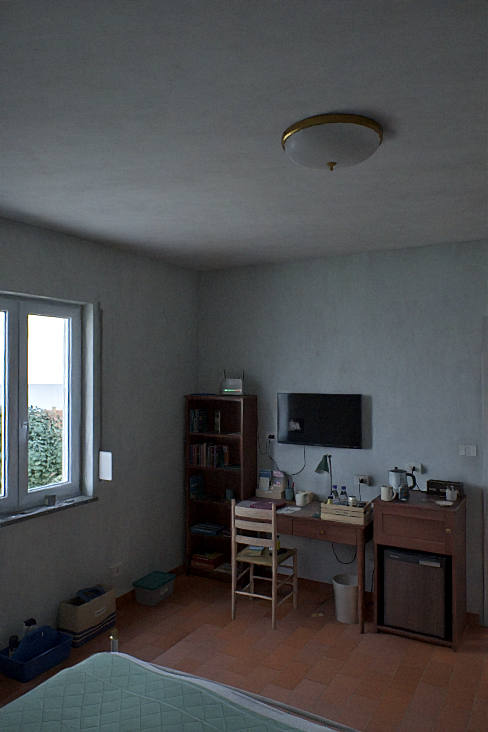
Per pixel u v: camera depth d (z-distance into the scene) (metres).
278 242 3.993
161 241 3.961
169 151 2.349
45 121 2.067
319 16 1.458
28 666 3.172
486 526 3.857
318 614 4.064
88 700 2.101
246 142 2.257
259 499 4.519
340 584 3.921
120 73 1.736
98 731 1.915
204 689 2.180
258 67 1.702
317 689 3.103
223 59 1.659
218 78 1.766
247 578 4.620
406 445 4.152
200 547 5.011
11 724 1.950
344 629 3.829
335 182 2.733
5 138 2.217
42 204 3.088
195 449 4.856
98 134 2.181
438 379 4.039
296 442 4.534
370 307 4.301
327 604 4.240
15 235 3.415
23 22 1.483
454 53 1.628
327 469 4.123
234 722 1.993
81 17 1.462
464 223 3.486
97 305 4.017
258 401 4.796
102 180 2.703
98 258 4.028
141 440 4.429
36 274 3.550
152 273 4.561
